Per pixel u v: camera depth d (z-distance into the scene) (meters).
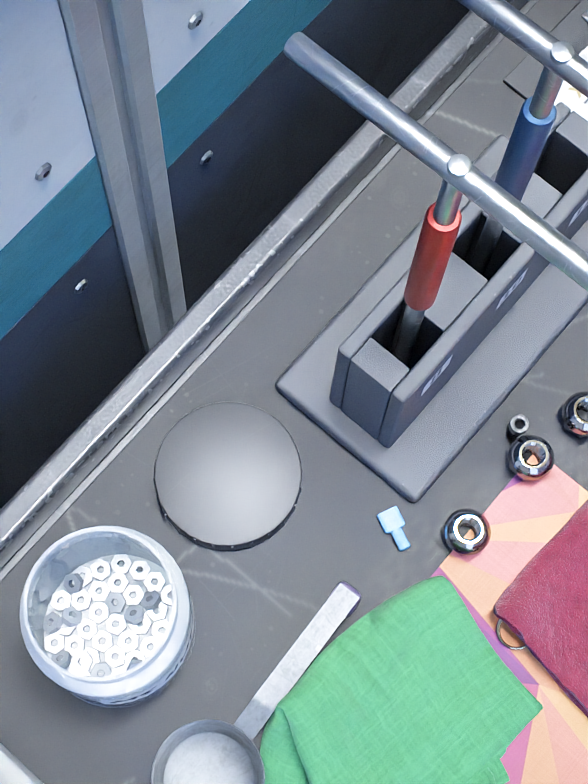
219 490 0.747
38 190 0.636
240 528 0.741
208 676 0.732
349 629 0.720
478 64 0.844
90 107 0.617
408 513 0.760
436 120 0.829
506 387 0.769
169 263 0.846
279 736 0.706
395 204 0.812
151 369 0.753
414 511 0.760
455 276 0.693
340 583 0.723
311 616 0.743
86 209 0.695
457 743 0.708
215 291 0.767
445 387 0.768
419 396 0.705
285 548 0.753
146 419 0.776
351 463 0.767
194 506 0.744
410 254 0.791
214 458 0.752
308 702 0.691
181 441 0.754
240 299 0.775
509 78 0.834
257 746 0.723
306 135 0.907
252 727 0.705
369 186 0.815
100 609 0.736
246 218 0.922
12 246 0.654
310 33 0.787
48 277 0.714
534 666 0.735
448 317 0.687
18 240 0.655
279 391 0.772
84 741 0.722
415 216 0.810
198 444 0.754
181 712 0.727
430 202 0.813
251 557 0.751
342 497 0.762
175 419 0.772
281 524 0.747
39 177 0.624
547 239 0.504
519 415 0.755
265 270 0.777
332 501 0.761
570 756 0.722
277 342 0.787
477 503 0.762
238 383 0.779
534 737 0.725
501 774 0.710
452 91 0.839
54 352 0.796
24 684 0.729
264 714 0.704
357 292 0.785
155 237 0.800
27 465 0.896
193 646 0.737
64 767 0.718
